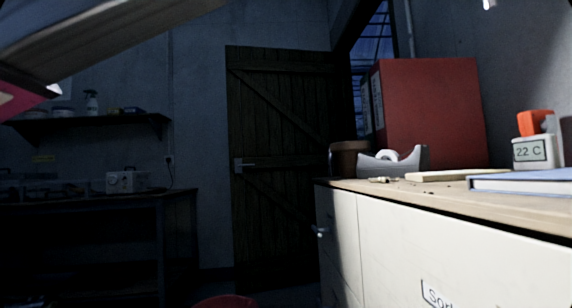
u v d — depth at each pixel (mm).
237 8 2316
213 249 2122
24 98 283
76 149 2113
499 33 643
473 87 646
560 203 137
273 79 2049
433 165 621
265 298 1768
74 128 2126
